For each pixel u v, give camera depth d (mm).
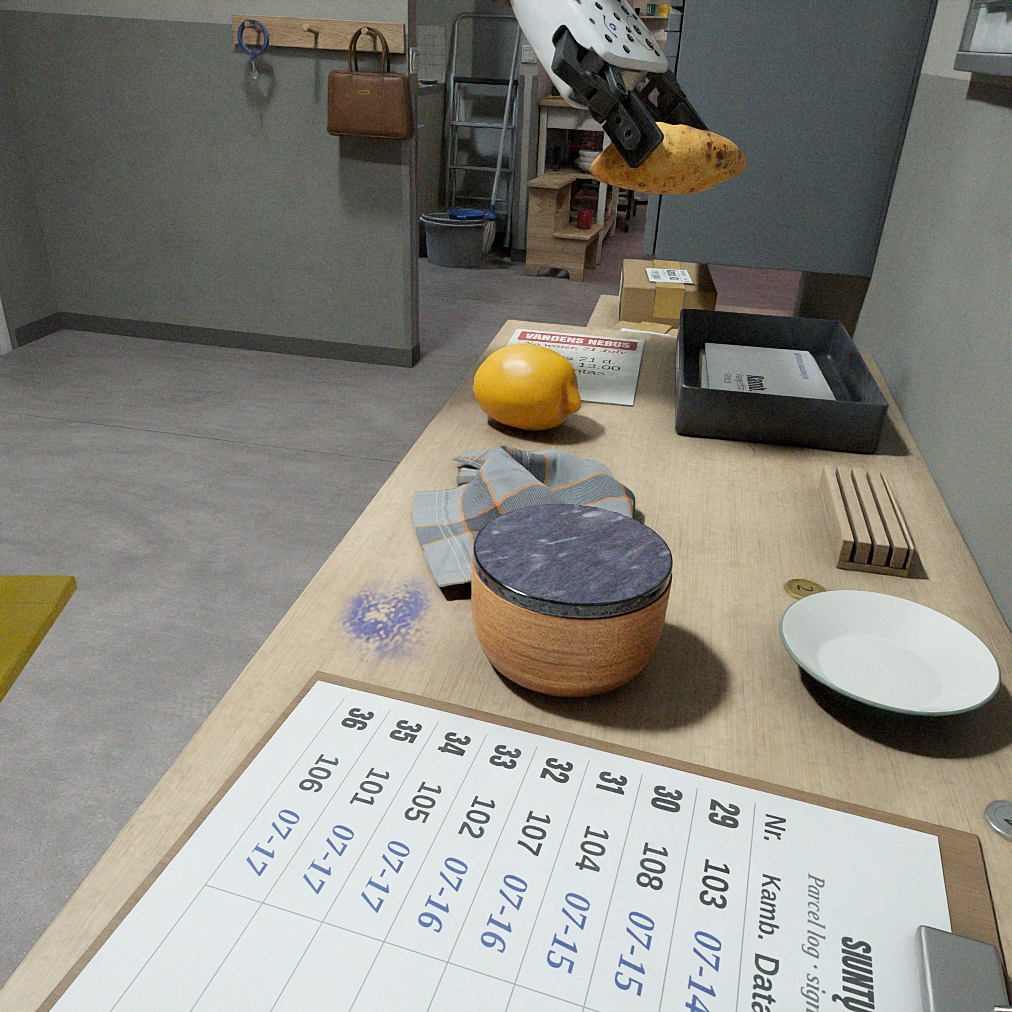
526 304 4562
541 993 319
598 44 639
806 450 768
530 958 331
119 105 3395
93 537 2350
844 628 515
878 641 510
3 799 1563
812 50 999
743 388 857
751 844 382
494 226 5412
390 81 3042
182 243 3592
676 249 1121
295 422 3084
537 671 445
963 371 701
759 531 636
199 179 3460
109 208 3589
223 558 2285
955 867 378
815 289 1537
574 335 1031
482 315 4352
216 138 3376
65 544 2314
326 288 3554
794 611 506
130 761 1652
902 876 371
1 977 1280
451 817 388
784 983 327
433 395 3369
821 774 426
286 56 3194
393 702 452
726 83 1029
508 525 487
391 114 3076
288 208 3440
